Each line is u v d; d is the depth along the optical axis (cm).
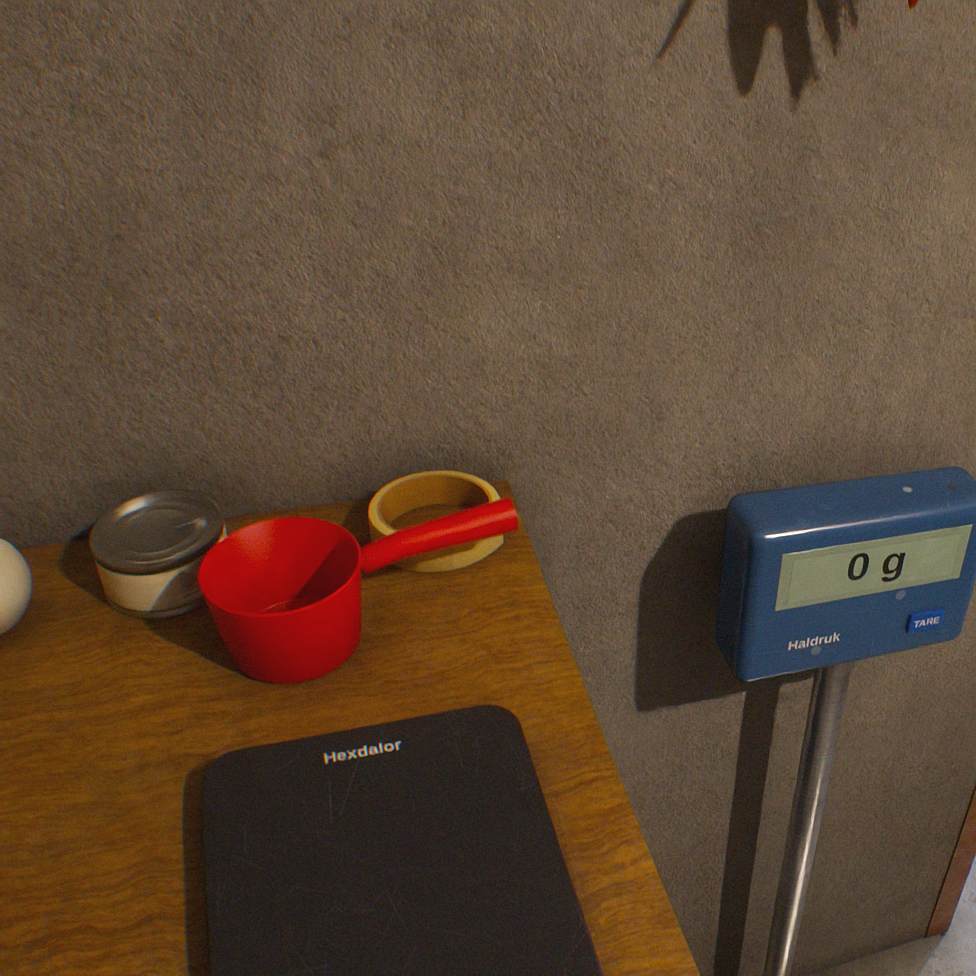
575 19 61.6
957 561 90.1
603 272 72.7
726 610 87.3
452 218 65.9
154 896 46.7
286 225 61.4
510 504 65.0
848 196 77.1
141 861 48.1
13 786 49.7
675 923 50.9
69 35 49.1
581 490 82.7
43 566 63.5
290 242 62.1
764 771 113.4
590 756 58.6
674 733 103.8
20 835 47.5
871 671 110.9
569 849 53.4
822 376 85.9
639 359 78.0
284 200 60.4
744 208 74.2
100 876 46.9
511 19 60.0
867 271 81.7
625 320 75.6
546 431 78.2
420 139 62.0
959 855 141.7
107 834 48.9
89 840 48.3
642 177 69.7
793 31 67.8
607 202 69.7
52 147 52.1
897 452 94.3
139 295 59.5
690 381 81.0
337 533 62.2
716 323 78.9
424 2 57.2
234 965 43.0
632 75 65.2
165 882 47.5
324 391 68.9
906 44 71.6
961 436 96.4
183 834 49.9
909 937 150.9
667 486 86.0
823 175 75.2
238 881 46.5
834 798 121.8
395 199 63.5
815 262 79.3
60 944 43.5
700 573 93.0
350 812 50.8
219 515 64.2
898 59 72.0
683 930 125.4
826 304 82.0
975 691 120.9
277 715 57.3
